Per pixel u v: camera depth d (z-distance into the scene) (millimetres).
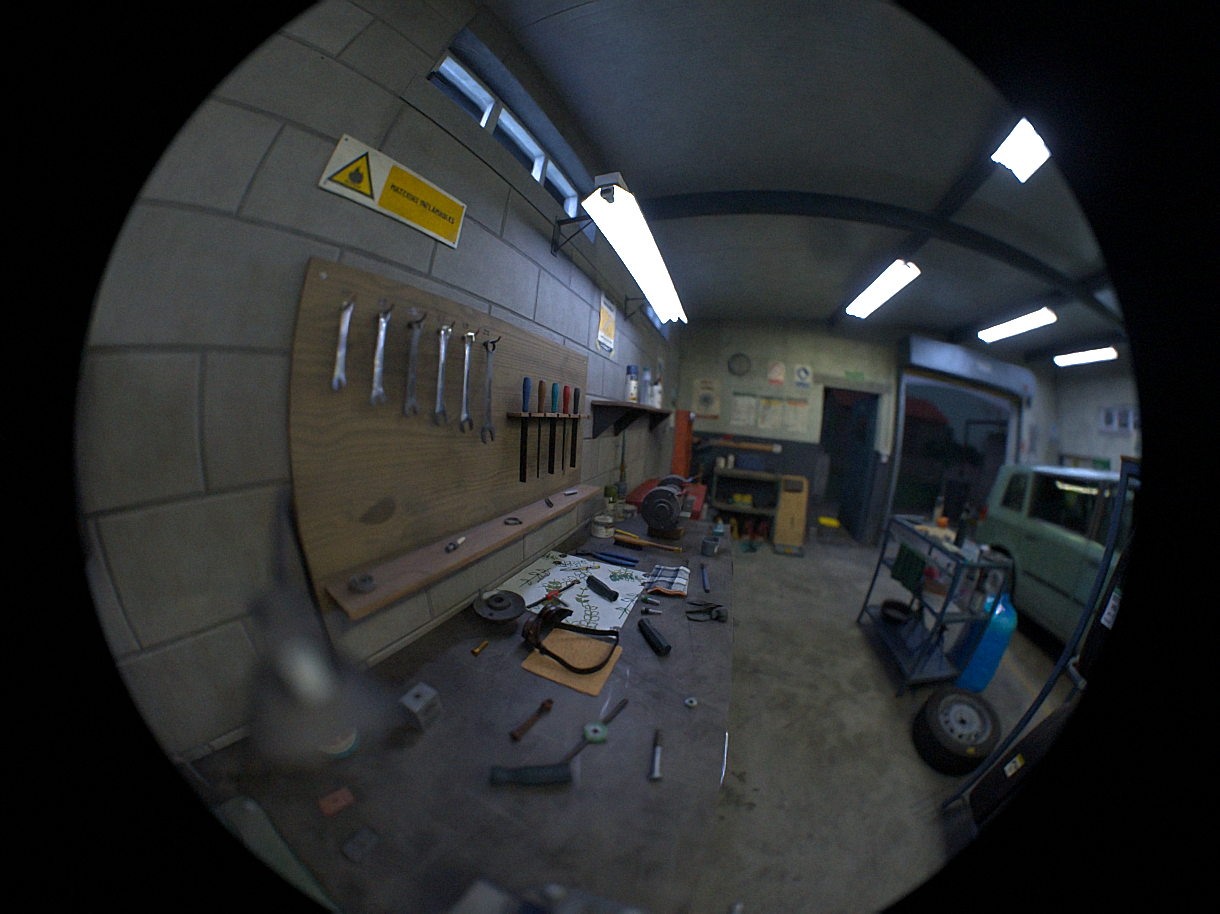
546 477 1069
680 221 1700
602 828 219
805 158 897
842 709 988
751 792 673
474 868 123
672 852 174
